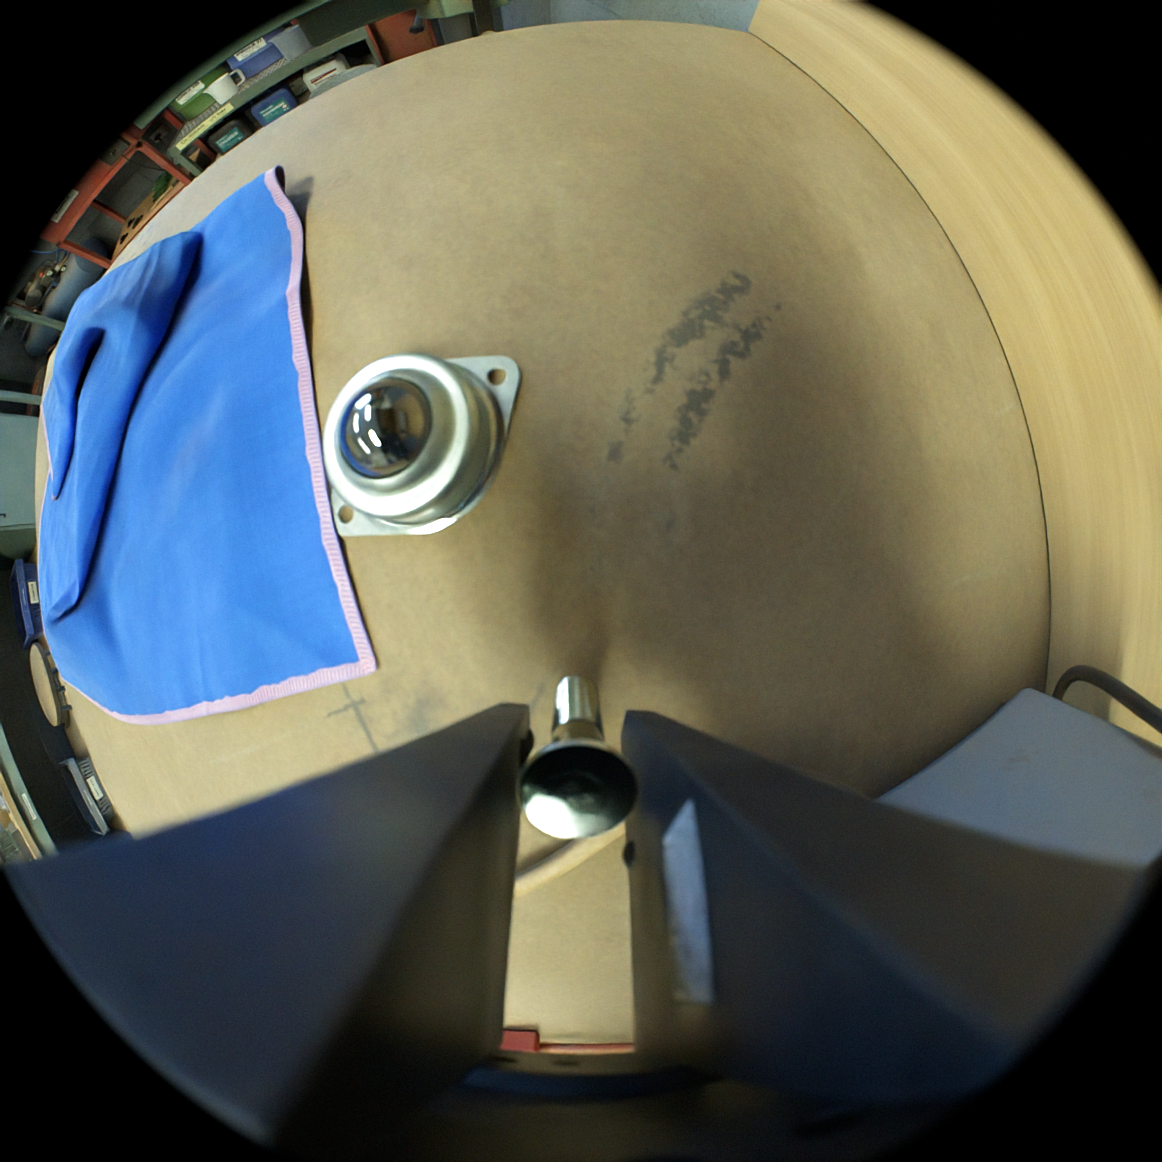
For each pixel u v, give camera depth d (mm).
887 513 115
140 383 88
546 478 112
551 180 98
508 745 57
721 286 105
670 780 52
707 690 120
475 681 118
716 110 91
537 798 69
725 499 114
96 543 105
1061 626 114
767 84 85
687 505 114
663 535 115
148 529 107
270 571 111
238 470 103
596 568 115
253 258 94
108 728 120
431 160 94
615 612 117
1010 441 112
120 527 106
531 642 117
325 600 113
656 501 113
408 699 119
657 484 113
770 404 110
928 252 101
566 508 113
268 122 572
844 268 103
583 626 117
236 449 102
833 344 108
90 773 839
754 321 107
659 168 98
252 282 96
